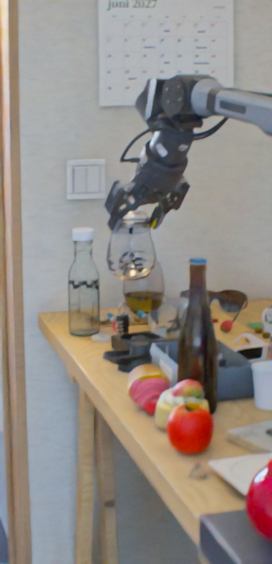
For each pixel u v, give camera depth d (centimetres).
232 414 161.8
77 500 229.4
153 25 227.0
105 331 215.0
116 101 228.1
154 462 142.0
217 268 241.3
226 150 236.8
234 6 231.3
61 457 240.6
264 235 242.6
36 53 222.9
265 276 244.5
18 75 222.5
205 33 230.1
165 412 153.2
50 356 235.7
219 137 235.9
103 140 229.8
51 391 237.2
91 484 223.5
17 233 228.6
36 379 235.8
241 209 240.2
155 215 181.3
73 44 224.4
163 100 162.7
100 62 225.7
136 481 246.1
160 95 165.4
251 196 240.2
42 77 224.2
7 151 228.6
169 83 160.8
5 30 223.7
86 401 216.1
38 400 236.8
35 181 227.9
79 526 228.9
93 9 224.1
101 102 227.4
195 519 124.4
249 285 244.0
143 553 249.9
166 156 166.5
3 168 236.4
